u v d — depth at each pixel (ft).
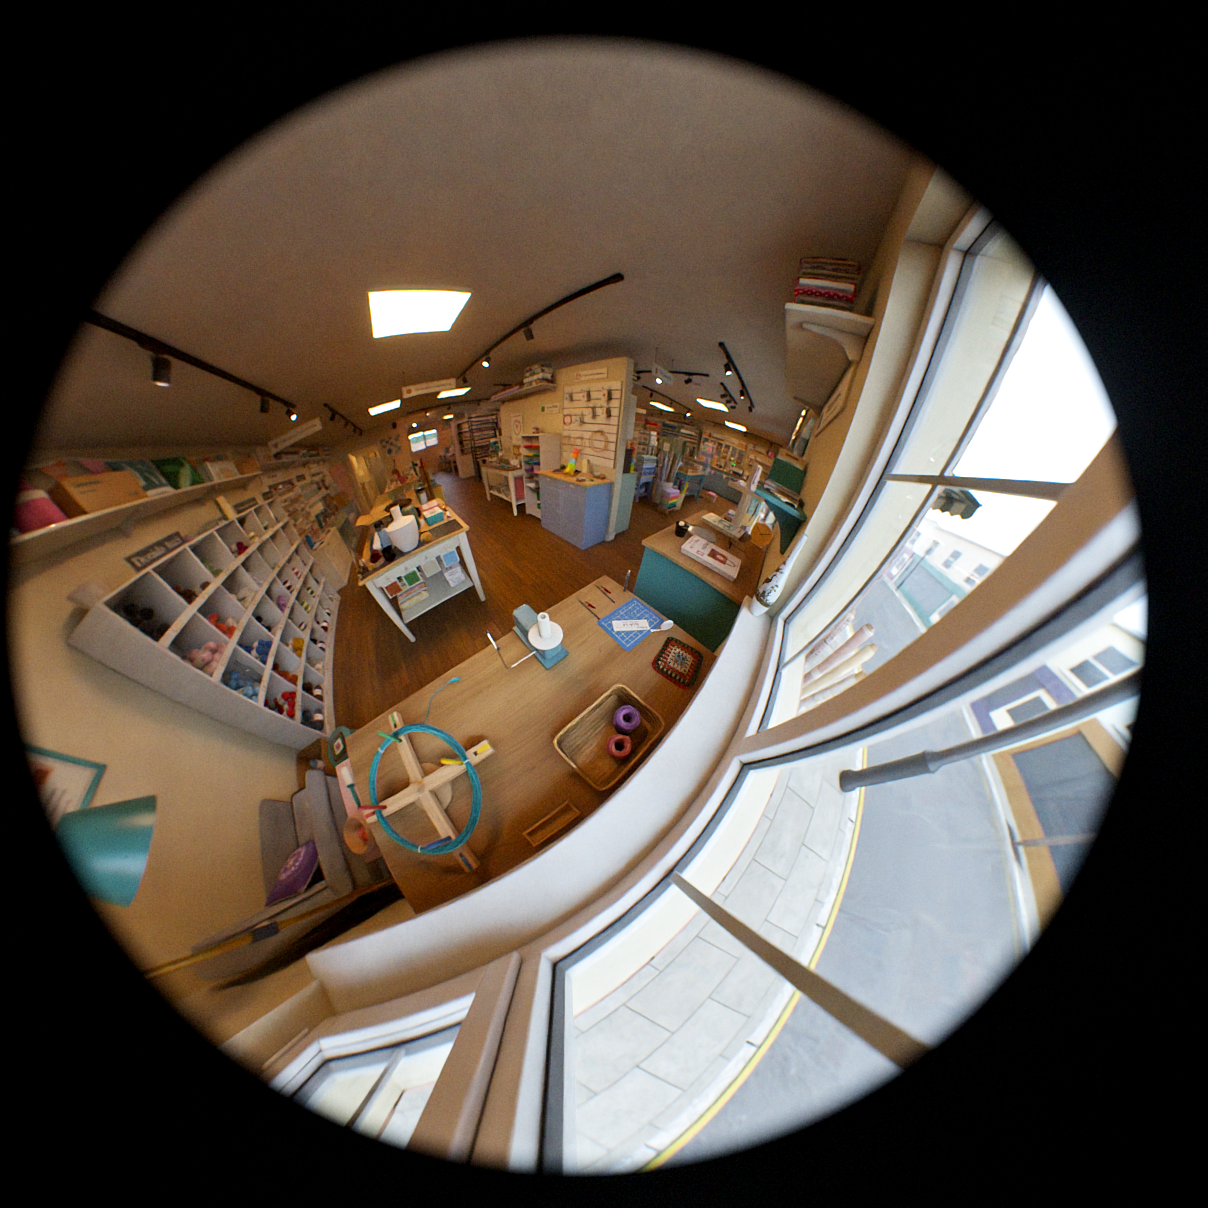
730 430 16.252
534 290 1.248
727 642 1.739
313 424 2.183
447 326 1.758
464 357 3.900
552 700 2.070
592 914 0.345
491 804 1.290
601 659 2.423
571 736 1.798
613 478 7.058
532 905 0.409
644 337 3.008
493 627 5.711
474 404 14.313
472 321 1.928
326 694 3.147
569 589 6.846
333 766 1.959
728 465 19.218
